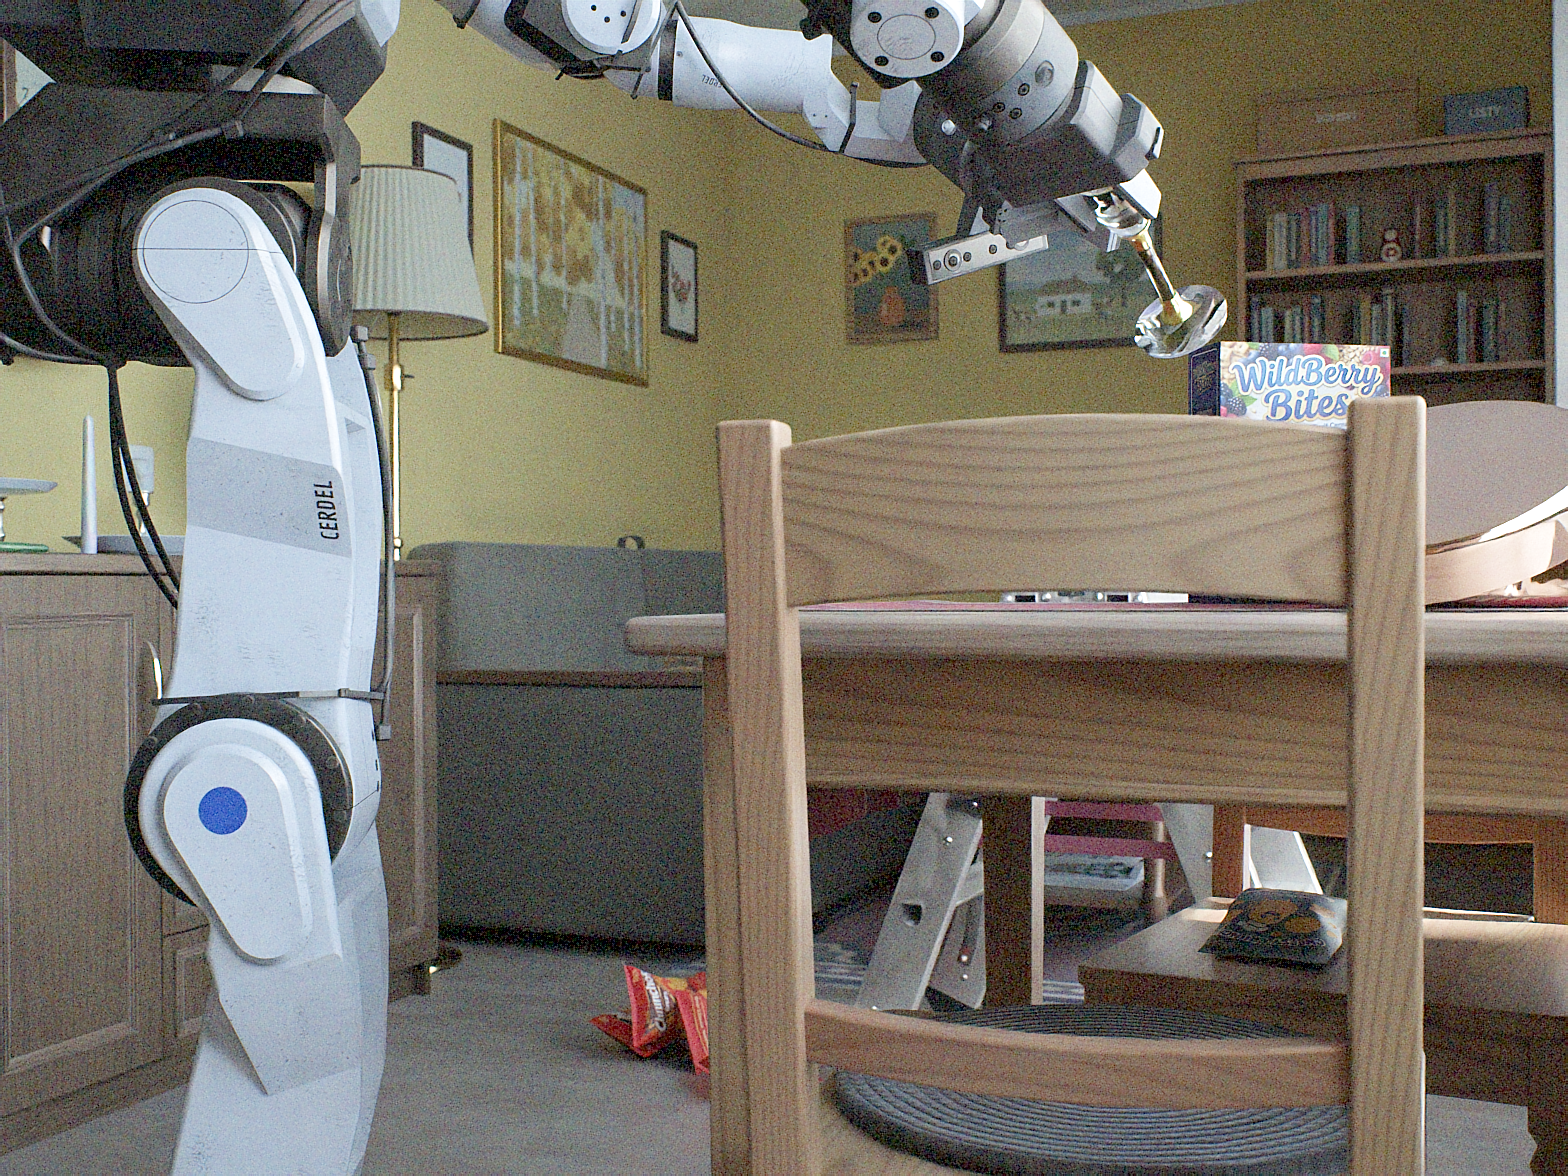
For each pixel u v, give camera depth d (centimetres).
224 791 104.3
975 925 285.0
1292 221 471.8
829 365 541.3
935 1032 83.0
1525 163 463.7
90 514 241.9
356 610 118.7
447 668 363.0
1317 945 138.3
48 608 229.2
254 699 107.5
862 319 535.3
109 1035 238.6
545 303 435.9
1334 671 91.4
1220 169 495.2
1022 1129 92.4
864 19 95.3
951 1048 82.7
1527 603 104.4
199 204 105.2
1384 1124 77.3
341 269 114.6
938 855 249.6
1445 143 445.1
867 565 81.0
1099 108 106.4
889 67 98.3
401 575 316.8
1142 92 503.6
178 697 107.3
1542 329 449.4
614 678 342.2
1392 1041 76.7
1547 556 99.1
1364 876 76.1
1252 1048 78.9
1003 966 161.0
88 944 235.6
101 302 108.2
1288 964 137.6
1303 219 471.7
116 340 110.3
